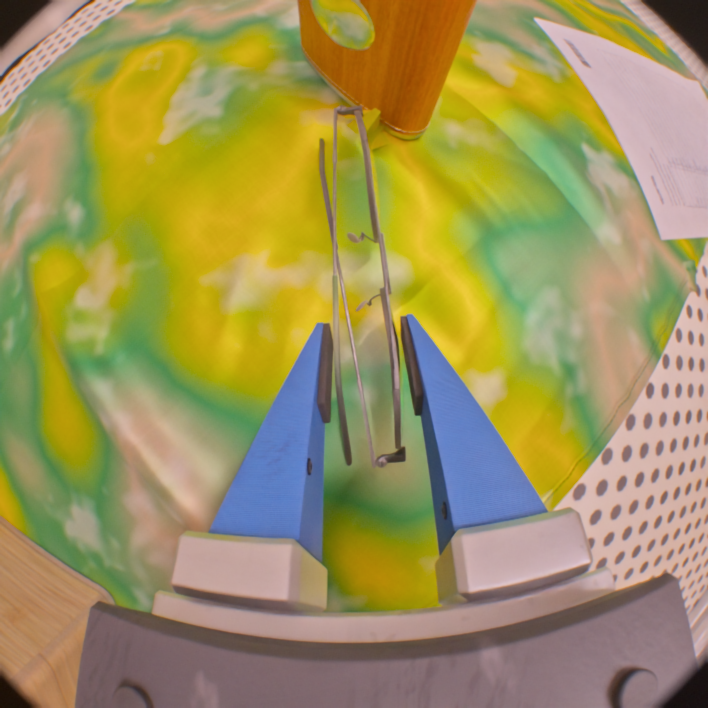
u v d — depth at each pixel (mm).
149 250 124
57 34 123
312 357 87
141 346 123
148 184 124
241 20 128
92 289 122
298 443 65
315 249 126
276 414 72
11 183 120
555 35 137
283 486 58
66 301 116
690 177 138
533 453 128
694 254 135
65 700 58
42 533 118
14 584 81
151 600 120
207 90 126
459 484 53
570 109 134
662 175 136
